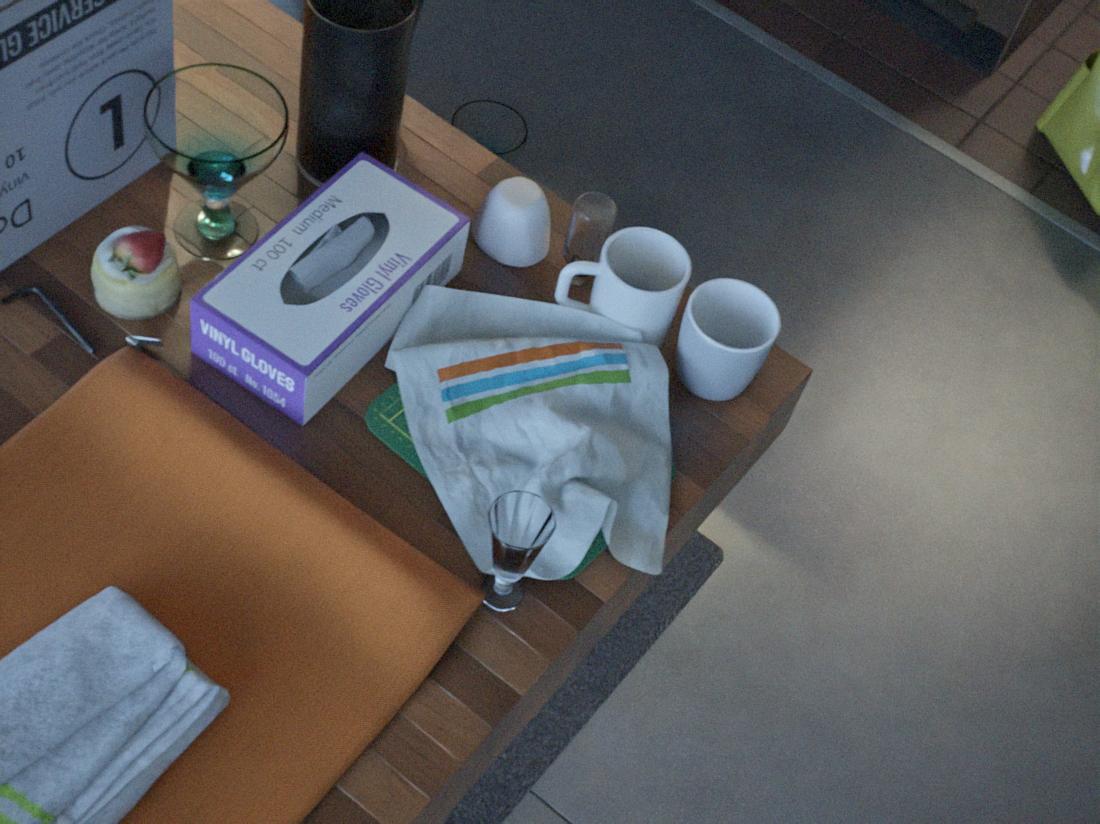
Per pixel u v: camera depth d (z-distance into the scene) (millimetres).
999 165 2886
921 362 2560
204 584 1247
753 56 2961
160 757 1133
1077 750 2171
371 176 1450
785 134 2843
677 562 2237
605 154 2736
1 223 1367
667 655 2157
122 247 1361
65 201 1425
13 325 1371
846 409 2474
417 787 1176
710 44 2962
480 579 1292
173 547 1262
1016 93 3021
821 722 2133
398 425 1369
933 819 2073
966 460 2451
